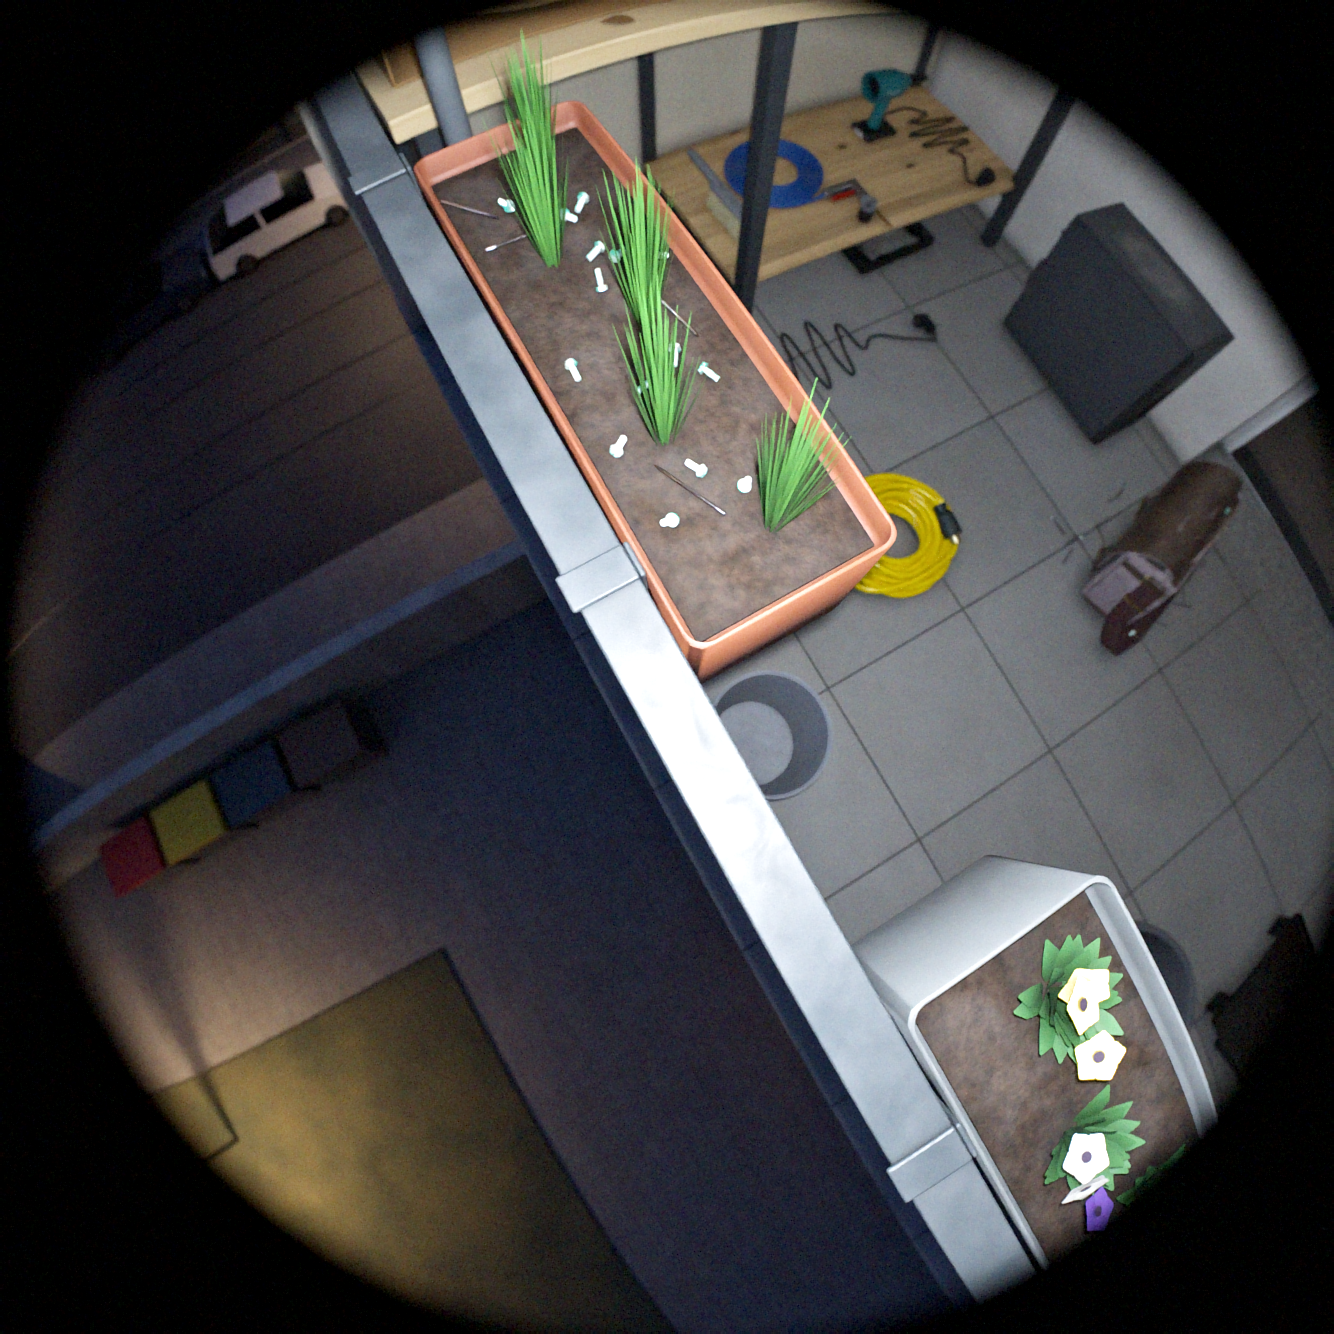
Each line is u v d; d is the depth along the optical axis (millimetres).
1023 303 1497
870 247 1622
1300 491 1561
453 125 570
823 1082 1244
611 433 430
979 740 1392
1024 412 1562
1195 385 1395
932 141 1473
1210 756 1399
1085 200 1377
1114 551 1277
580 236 464
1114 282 1229
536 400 365
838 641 1428
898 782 1370
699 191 1410
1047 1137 348
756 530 419
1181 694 1427
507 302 450
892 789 1366
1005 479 1521
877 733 1389
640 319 433
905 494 1428
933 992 345
